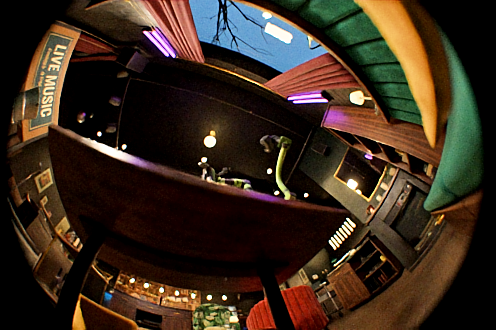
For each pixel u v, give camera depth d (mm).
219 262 382
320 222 394
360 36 251
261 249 386
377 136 811
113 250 300
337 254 4090
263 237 360
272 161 3532
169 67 2214
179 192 260
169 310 1158
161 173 241
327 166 2703
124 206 246
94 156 186
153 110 2508
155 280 411
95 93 1818
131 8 280
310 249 466
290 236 387
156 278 401
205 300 4617
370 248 1423
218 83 2594
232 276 417
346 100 1097
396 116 560
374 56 299
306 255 484
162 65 2151
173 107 2595
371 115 881
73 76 1046
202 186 266
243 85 2421
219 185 294
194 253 344
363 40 262
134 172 224
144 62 1341
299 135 3276
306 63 745
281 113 3094
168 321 938
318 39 401
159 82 2297
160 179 242
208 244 335
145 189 242
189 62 1759
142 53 1304
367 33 209
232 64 1483
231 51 1403
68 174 169
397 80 302
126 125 2450
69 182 176
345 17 213
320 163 2933
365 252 1476
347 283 1193
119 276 3211
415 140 448
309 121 3189
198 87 2545
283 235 376
